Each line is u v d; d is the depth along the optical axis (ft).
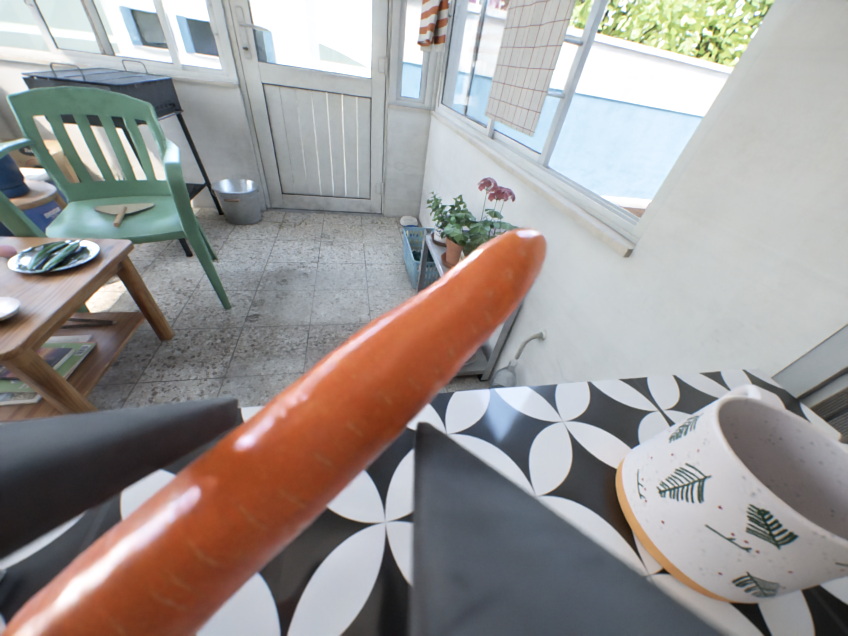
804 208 1.263
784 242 1.328
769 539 0.468
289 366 4.121
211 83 5.854
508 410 0.879
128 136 4.433
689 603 0.587
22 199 3.892
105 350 3.381
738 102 1.466
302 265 6.036
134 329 3.674
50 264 2.779
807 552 0.443
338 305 5.243
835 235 1.182
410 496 0.669
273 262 5.979
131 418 0.218
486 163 4.240
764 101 1.372
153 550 0.211
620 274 2.171
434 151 6.810
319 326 4.788
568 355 2.736
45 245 3.028
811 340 1.258
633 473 0.692
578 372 2.619
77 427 0.189
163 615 0.208
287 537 0.244
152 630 0.207
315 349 4.415
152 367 3.817
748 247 1.453
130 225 3.778
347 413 0.242
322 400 0.244
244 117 6.349
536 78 2.322
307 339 4.543
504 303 0.295
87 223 3.671
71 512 0.166
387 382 0.251
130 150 6.341
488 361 4.076
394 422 0.259
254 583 0.527
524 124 2.513
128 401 3.438
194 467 0.244
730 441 0.694
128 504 0.587
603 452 0.816
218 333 4.395
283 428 0.238
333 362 0.263
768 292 1.388
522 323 3.474
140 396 3.504
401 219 8.141
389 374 0.252
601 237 2.266
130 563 0.210
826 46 1.180
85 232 3.554
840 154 1.160
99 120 4.231
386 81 6.509
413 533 0.177
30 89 3.887
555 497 0.709
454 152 5.516
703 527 0.539
